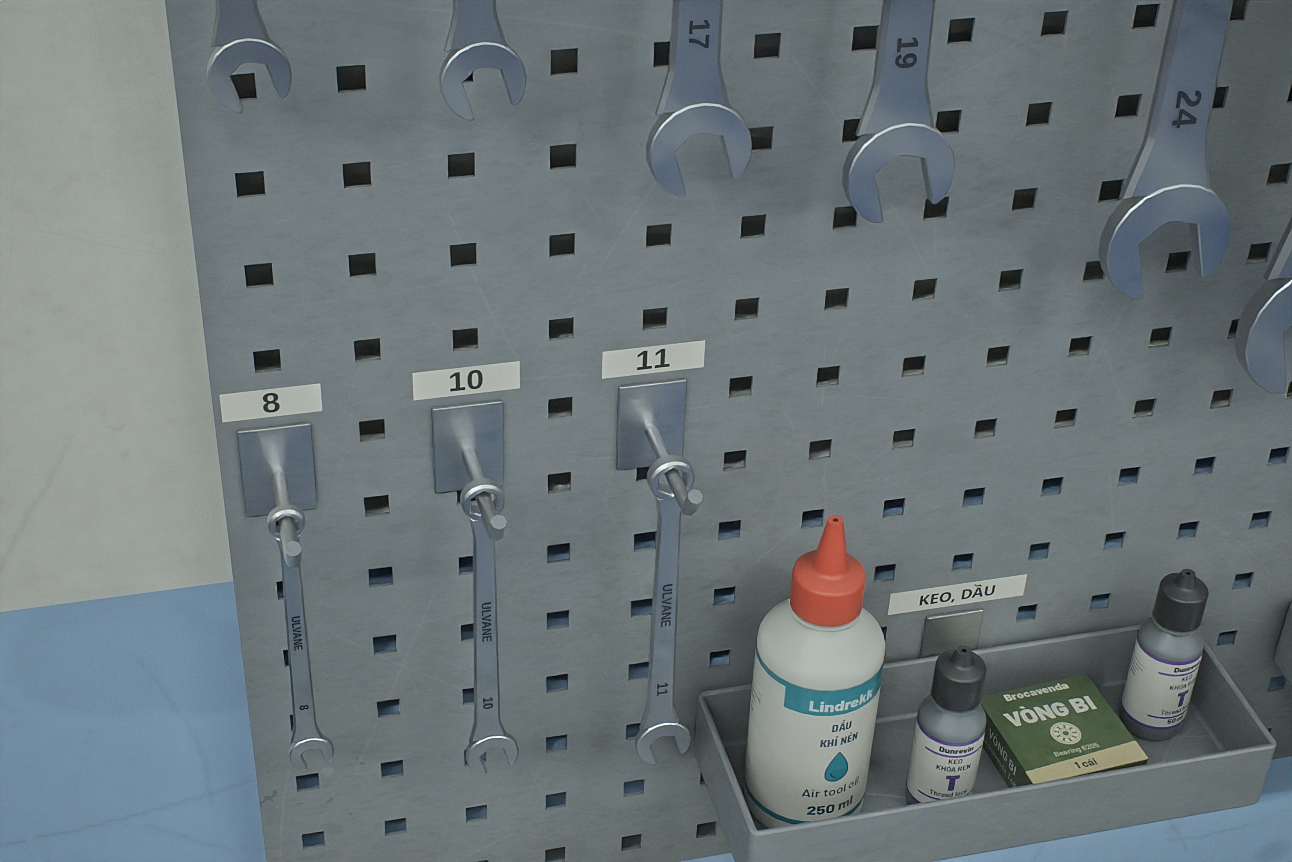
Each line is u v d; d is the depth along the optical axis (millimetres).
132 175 704
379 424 795
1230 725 918
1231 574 945
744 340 788
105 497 783
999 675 938
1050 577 914
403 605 826
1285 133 795
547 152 715
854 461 841
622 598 855
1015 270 830
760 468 830
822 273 779
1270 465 907
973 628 919
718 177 740
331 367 747
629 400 789
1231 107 781
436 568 818
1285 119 791
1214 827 1100
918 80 688
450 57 641
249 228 703
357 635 829
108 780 872
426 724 870
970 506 874
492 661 807
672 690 840
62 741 852
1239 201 810
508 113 702
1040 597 921
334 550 799
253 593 802
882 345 808
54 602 807
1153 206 742
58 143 690
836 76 727
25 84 674
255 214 701
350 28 668
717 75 668
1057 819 873
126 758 867
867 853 853
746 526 848
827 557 799
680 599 864
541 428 789
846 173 703
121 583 810
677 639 878
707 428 810
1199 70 714
